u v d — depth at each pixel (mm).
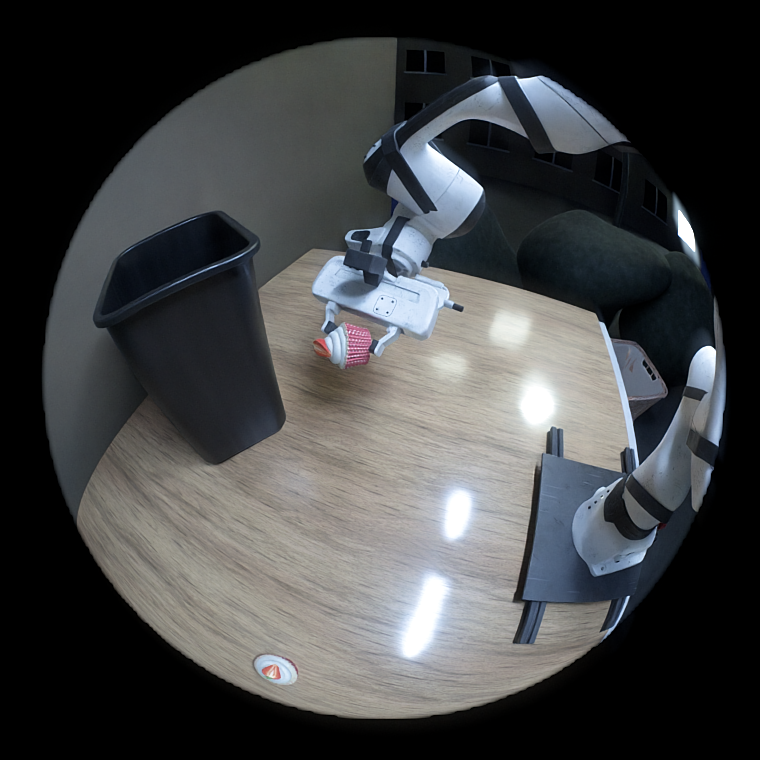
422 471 562
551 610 354
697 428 189
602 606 326
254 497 509
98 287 547
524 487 533
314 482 540
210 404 443
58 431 436
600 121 125
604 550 344
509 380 734
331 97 1182
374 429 627
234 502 497
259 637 326
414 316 412
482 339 844
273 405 549
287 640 331
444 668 302
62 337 436
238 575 402
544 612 354
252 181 1019
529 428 632
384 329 861
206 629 310
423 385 716
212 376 416
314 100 1080
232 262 320
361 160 1830
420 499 522
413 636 350
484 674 281
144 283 500
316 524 483
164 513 456
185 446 570
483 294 1025
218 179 848
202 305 339
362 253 363
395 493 530
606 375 759
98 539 352
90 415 602
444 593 402
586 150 190
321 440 605
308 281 1056
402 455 586
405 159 316
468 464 572
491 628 349
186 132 575
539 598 350
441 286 428
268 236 1264
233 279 348
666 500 239
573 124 159
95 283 530
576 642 280
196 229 521
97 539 350
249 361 448
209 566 403
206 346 379
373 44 1068
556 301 1034
